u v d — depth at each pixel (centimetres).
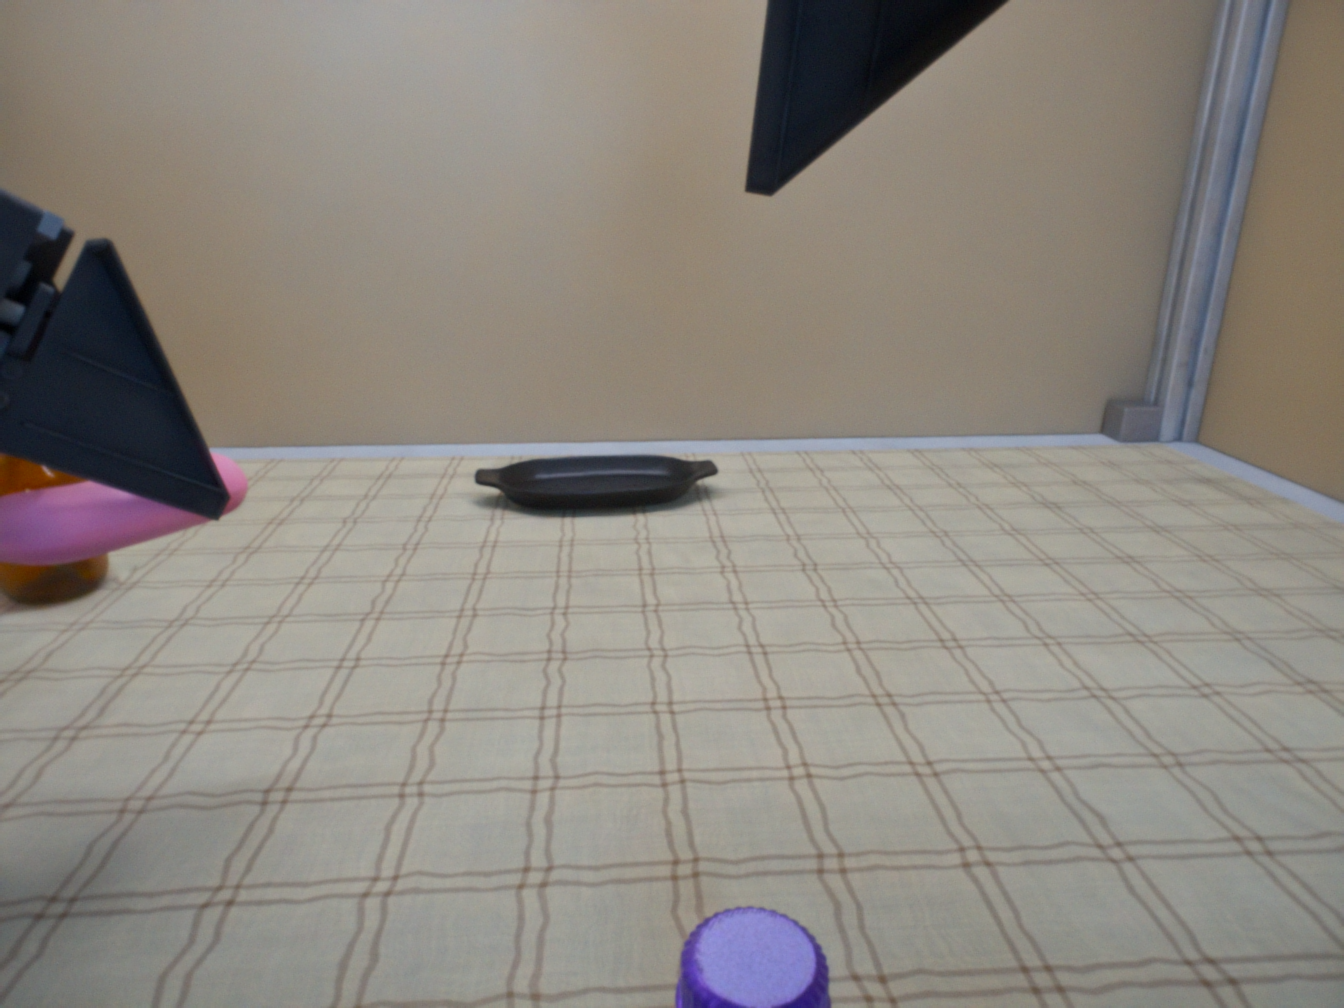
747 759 40.2
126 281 29.2
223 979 29.1
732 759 40.2
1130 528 68.1
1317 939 30.9
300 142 80.6
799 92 30.4
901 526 68.3
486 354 87.8
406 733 42.1
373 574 59.5
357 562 61.4
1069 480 79.4
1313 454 77.1
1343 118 73.7
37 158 79.6
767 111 30.9
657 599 55.9
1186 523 69.2
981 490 76.7
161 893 32.6
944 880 33.3
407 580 58.6
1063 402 93.7
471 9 78.2
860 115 30.0
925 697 45.2
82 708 44.2
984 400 93.0
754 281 87.4
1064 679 47.0
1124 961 29.9
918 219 86.6
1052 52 82.7
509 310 86.6
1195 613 54.5
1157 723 43.2
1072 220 87.7
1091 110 84.6
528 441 90.9
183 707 44.2
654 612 54.2
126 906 32.1
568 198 83.7
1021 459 85.6
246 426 88.4
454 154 81.8
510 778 38.9
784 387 91.0
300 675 47.1
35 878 33.4
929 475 80.7
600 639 50.9
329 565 60.9
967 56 82.3
